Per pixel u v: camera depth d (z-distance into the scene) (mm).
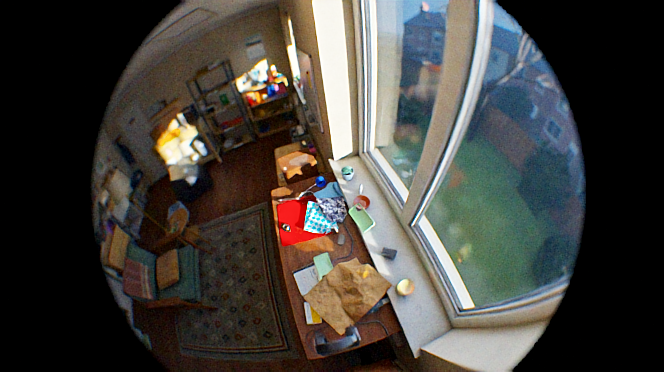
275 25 1895
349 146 1172
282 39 2136
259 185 2423
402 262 776
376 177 1056
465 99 315
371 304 667
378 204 986
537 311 155
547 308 127
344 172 1057
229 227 2024
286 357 1125
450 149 443
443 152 468
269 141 3082
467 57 239
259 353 1128
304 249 924
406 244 828
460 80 289
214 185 2539
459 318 498
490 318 325
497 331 265
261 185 2419
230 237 1935
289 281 820
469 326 428
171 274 1088
